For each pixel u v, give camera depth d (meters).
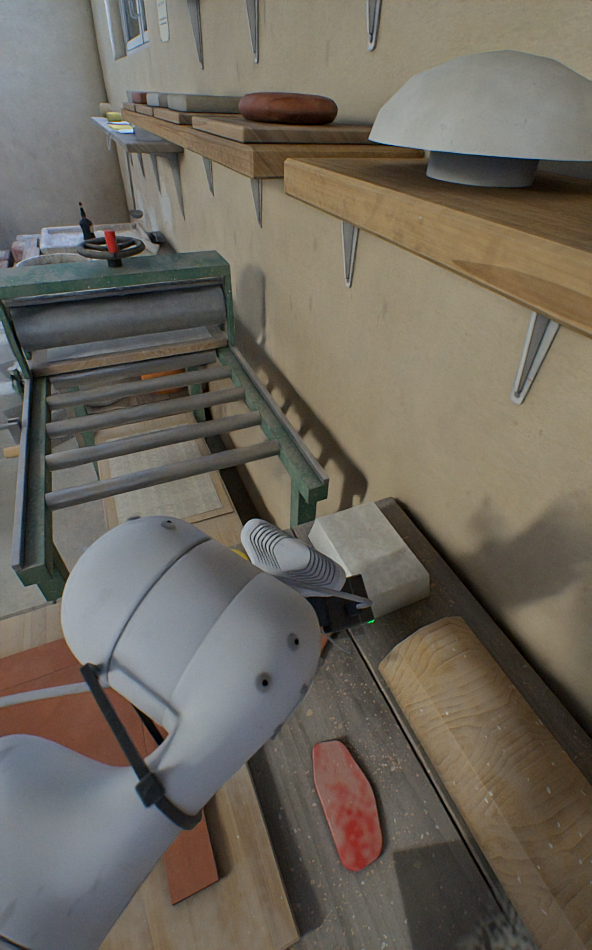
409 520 0.712
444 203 0.233
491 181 0.291
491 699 0.441
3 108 3.237
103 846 0.119
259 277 1.149
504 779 0.394
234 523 1.465
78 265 0.973
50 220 3.770
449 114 0.248
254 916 0.348
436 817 0.415
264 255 1.078
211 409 2.316
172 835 0.135
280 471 1.399
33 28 3.045
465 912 0.365
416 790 0.431
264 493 1.666
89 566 0.159
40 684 0.471
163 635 0.149
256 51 0.845
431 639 0.489
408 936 0.352
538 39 0.364
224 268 1.016
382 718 0.481
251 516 1.842
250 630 0.151
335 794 0.422
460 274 0.225
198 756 0.131
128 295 1.016
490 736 0.416
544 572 0.501
